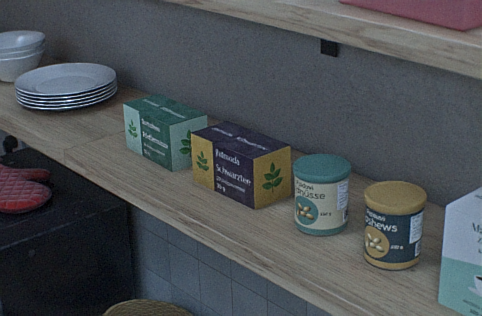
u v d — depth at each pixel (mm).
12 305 1625
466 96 1052
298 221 1073
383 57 1141
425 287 941
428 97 1100
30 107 1561
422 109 1114
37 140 1428
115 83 1574
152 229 1741
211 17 1406
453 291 890
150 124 1278
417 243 975
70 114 1516
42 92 1539
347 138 1240
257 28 1324
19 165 1944
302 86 1283
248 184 1132
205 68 1459
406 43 756
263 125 1382
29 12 1923
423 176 1146
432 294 927
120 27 1634
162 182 1230
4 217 1694
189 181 1230
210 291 1636
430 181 1139
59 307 1705
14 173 1832
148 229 1754
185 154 1268
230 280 1570
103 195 1780
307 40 1246
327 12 821
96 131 1432
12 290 1616
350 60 1190
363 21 788
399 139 1162
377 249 975
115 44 1666
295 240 1055
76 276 1713
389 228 956
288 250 1032
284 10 867
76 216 1691
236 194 1159
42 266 1649
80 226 1685
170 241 1698
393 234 958
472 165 1076
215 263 1593
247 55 1362
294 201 1158
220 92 1446
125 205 1749
